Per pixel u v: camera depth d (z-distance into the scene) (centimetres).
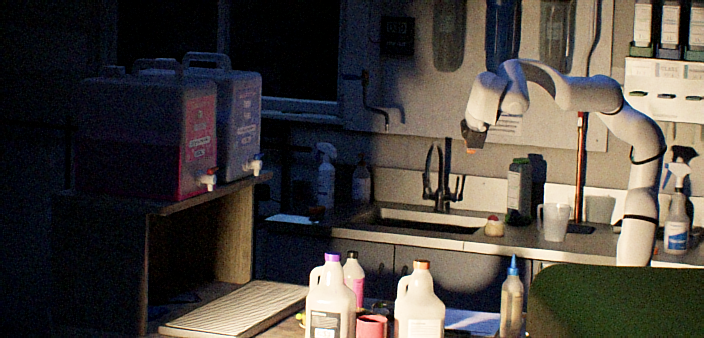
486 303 582.3
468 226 633.6
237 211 494.7
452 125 646.2
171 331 428.4
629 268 325.0
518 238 591.0
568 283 309.9
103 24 708.9
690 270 326.5
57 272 434.9
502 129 639.2
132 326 428.4
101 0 708.1
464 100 643.5
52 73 709.5
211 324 434.5
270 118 671.6
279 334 436.8
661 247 583.7
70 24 704.0
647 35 606.2
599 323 281.9
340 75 662.6
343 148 665.3
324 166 633.8
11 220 724.5
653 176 422.8
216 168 441.1
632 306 289.9
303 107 679.8
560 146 631.7
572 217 633.0
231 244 496.5
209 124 444.6
